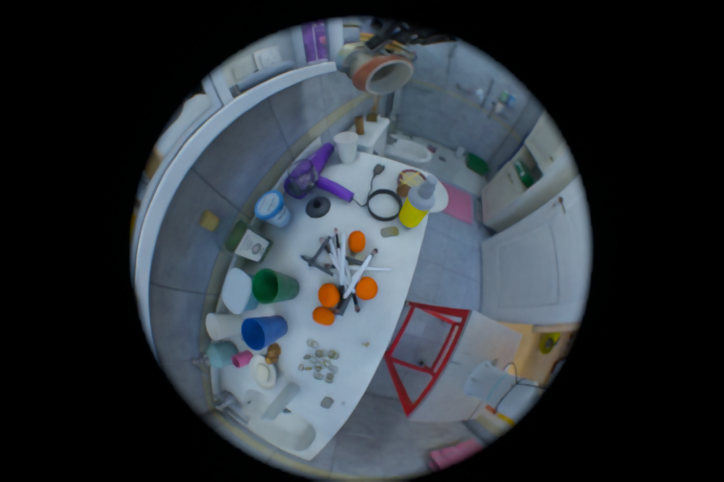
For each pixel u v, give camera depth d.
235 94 0.070
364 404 0.704
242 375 0.244
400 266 0.344
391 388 0.876
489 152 1.317
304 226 0.379
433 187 0.245
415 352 0.973
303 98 0.273
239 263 0.329
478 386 0.225
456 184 1.461
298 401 0.235
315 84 0.262
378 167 0.422
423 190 0.249
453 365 0.306
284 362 0.274
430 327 1.031
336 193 0.374
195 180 0.137
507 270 0.807
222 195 0.223
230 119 0.076
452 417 0.223
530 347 0.763
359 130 0.553
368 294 0.291
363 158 0.455
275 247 0.363
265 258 0.354
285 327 0.288
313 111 0.349
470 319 0.348
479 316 0.348
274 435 0.177
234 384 0.225
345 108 0.494
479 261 1.182
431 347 0.977
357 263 0.315
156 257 0.073
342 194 0.370
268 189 0.364
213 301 0.258
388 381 0.900
